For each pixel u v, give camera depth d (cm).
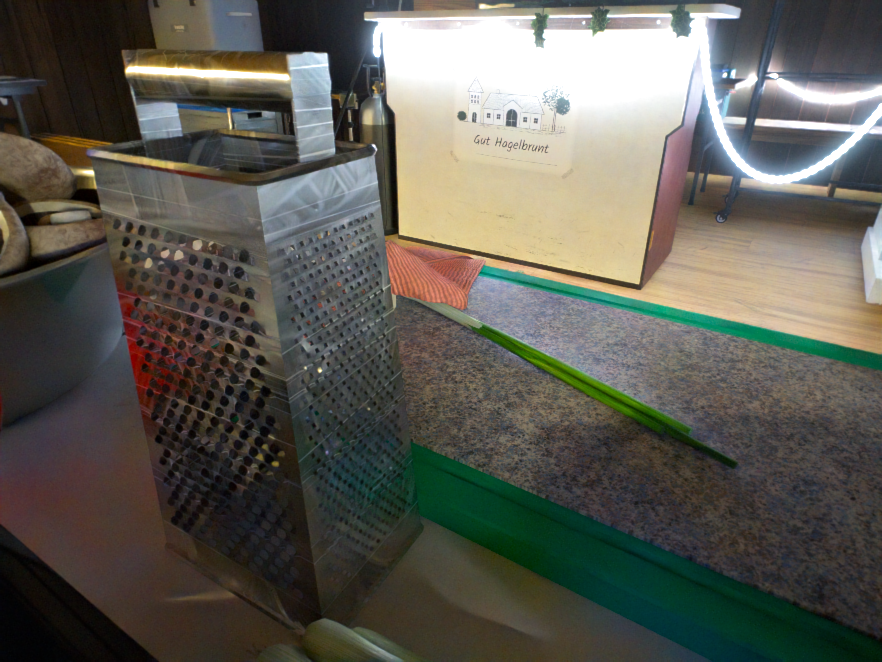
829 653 23.0
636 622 26.1
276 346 19.4
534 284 57.2
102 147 21.2
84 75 392.0
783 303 233.5
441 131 266.5
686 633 24.8
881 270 212.4
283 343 19.3
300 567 23.8
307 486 21.9
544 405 38.0
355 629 24.5
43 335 36.1
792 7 385.2
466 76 249.1
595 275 253.5
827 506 29.9
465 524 30.1
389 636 25.7
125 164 19.7
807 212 354.5
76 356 40.5
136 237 21.3
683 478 31.7
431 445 34.3
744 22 402.4
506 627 26.1
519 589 27.9
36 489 34.0
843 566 26.5
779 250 291.4
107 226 22.0
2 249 36.0
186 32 314.1
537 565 28.3
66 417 40.4
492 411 37.4
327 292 20.8
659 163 220.6
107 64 402.7
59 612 19.6
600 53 216.5
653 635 25.8
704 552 27.2
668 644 25.4
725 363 42.9
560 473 32.1
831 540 27.9
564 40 221.6
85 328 39.6
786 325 215.7
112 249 22.4
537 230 259.9
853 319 220.4
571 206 246.6
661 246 261.7
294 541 23.3
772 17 283.5
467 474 32.4
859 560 26.8
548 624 26.2
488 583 28.2
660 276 259.5
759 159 431.2
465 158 265.2
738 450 33.9
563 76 227.0
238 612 26.8
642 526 28.6
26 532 31.1
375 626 26.1
